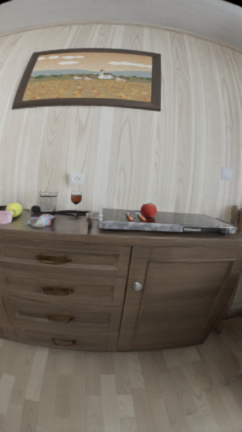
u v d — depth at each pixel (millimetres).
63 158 1019
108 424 348
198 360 827
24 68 826
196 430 220
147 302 788
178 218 861
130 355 914
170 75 907
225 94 949
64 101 904
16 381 565
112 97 924
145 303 789
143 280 748
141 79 896
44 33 716
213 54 839
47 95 892
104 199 1089
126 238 680
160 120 993
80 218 905
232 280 787
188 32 742
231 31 532
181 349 951
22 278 715
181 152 1046
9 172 1014
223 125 1010
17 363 712
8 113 917
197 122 1002
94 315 792
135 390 618
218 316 845
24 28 634
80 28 729
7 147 975
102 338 838
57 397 516
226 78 909
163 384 655
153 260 729
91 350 855
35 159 1008
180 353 913
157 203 1111
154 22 677
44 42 757
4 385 503
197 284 783
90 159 1030
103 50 807
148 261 726
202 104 970
